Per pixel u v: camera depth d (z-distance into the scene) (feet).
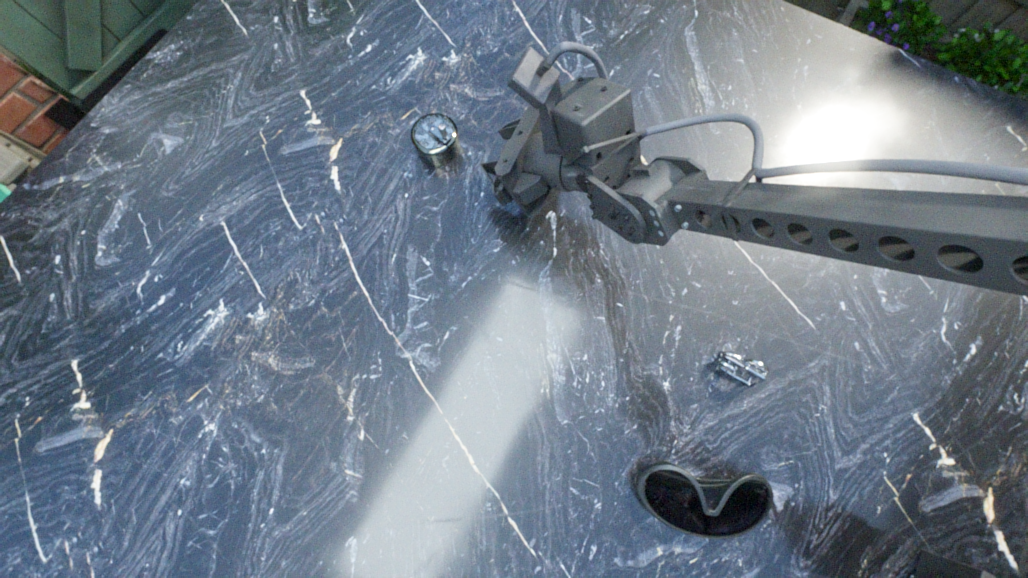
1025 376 1.748
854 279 1.859
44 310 1.832
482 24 2.227
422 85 2.129
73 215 1.949
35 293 1.852
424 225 1.931
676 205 1.226
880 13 4.524
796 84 2.124
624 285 1.854
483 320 1.816
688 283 1.856
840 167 0.898
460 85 2.128
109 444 1.689
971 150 2.024
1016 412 1.711
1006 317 1.813
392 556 1.583
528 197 1.664
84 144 2.046
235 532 1.606
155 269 1.879
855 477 1.650
